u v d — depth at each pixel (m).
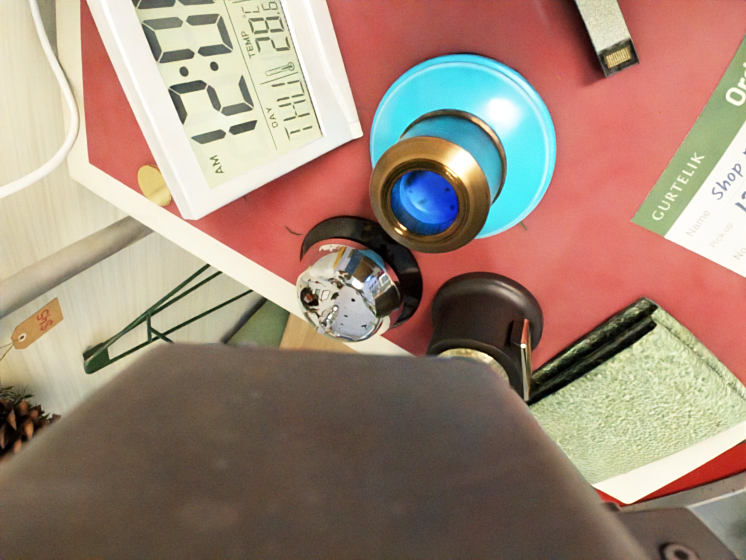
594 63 0.159
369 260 0.228
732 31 0.132
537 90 0.173
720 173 0.159
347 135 0.206
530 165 0.175
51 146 0.325
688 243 0.179
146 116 0.136
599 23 0.143
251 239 0.287
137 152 0.285
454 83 0.169
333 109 0.197
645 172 0.172
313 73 0.185
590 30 0.145
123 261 0.498
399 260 0.238
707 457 0.237
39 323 0.348
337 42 0.194
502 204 0.186
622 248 0.194
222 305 0.723
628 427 0.219
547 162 0.176
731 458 0.276
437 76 0.172
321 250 0.235
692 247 0.179
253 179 0.169
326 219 0.249
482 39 0.170
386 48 0.187
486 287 0.224
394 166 0.149
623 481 0.275
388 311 0.234
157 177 0.283
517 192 0.182
